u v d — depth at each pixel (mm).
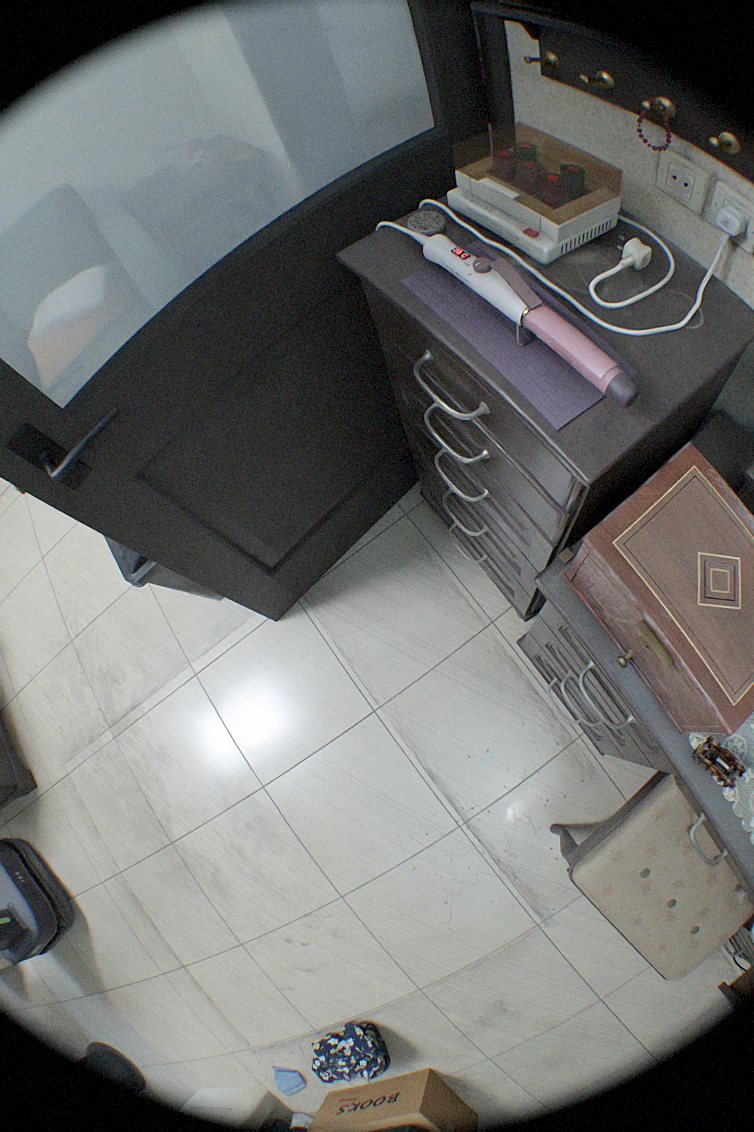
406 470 1457
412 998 1141
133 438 703
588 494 575
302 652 1510
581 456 486
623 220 558
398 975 1175
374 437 1216
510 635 1402
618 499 759
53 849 1488
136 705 1573
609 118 454
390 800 1343
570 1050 959
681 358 491
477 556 1325
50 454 588
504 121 611
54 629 1727
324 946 1243
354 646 1484
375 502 1460
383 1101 892
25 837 1524
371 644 1476
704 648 455
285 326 764
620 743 904
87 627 1694
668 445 694
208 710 1520
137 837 1446
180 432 783
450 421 786
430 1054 1054
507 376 523
